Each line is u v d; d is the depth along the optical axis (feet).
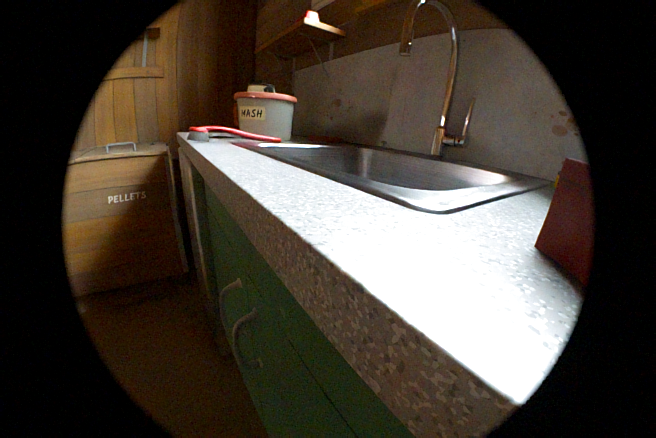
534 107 1.460
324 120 3.570
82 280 3.317
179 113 5.048
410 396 0.212
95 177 3.057
